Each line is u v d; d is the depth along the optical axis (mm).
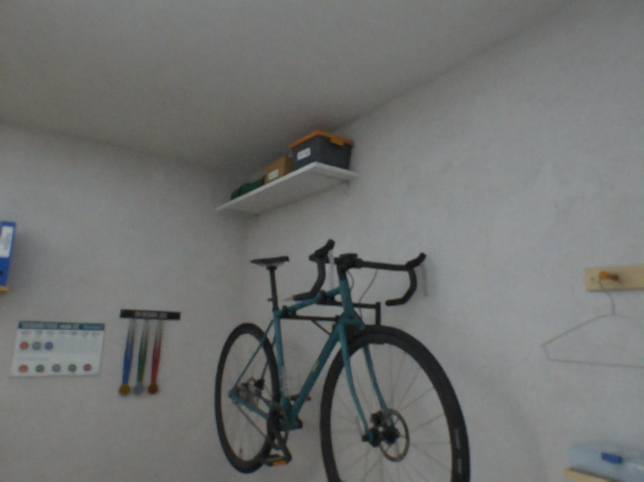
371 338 1655
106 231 2773
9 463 2386
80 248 2687
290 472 2432
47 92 2237
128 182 2878
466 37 1700
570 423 1342
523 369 1477
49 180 2650
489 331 1593
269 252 2949
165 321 2884
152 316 2842
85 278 2680
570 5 1520
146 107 2348
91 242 2722
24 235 2550
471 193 1734
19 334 2472
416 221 1943
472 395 1614
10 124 2587
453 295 1737
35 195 2604
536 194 1523
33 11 1655
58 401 2532
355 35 1711
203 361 2976
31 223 2575
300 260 2638
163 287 2905
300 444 2394
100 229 2757
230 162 3088
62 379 2555
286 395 2052
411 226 1963
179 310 2938
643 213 1264
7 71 2063
